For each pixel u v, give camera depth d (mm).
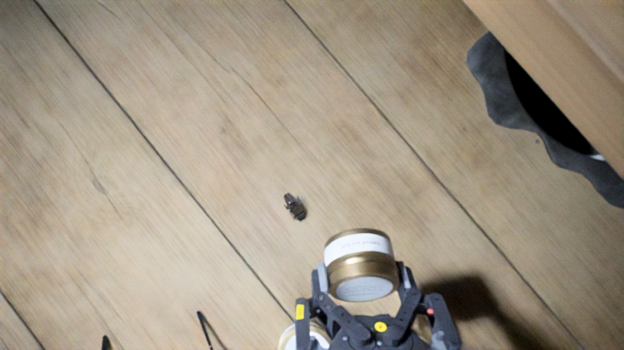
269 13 782
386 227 750
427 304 537
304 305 532
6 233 759
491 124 760
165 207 758
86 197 762
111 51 781
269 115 768
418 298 536
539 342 732
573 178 751
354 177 757
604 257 740
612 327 732
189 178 762
